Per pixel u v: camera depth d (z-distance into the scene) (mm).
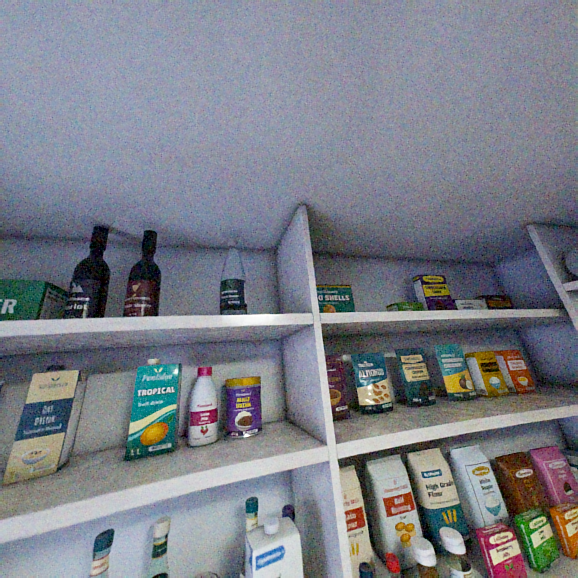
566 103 466
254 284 874
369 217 766
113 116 414
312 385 564
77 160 489
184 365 728
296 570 442
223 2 300
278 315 545
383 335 953
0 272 684
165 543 505
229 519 643
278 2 303
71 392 544
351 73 379
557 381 1049
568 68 409
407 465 729
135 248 800
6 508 379
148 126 432
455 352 898
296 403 670
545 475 820
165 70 358
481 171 611
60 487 429
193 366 734
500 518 712
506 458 809
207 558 611
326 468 489
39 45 329
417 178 613
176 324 480
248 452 487
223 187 588
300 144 490
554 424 1040
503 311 750
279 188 608
